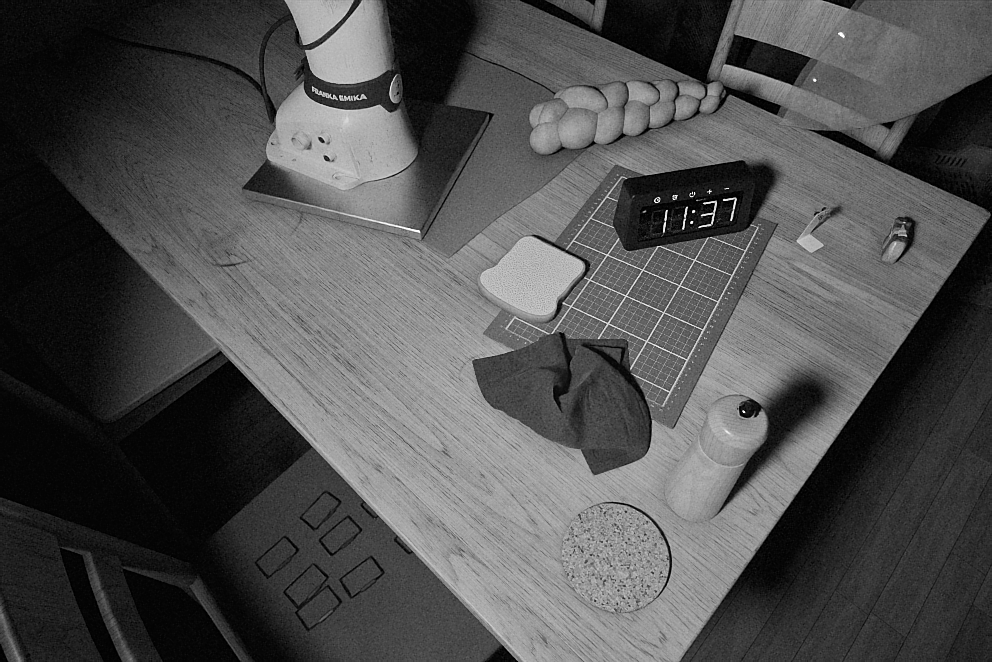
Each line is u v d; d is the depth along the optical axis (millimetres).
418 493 628
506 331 742
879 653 1198
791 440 657
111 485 1421
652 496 623
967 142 2103
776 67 2384
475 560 588
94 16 1288
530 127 978
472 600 567
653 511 614
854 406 679
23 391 870
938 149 1991
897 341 729
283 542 885
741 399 497
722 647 1208
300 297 781
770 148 941
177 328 1112
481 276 776
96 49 1133
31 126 998
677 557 587
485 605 564
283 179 887
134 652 636
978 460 1428
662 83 940
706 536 598
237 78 1071
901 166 2017
